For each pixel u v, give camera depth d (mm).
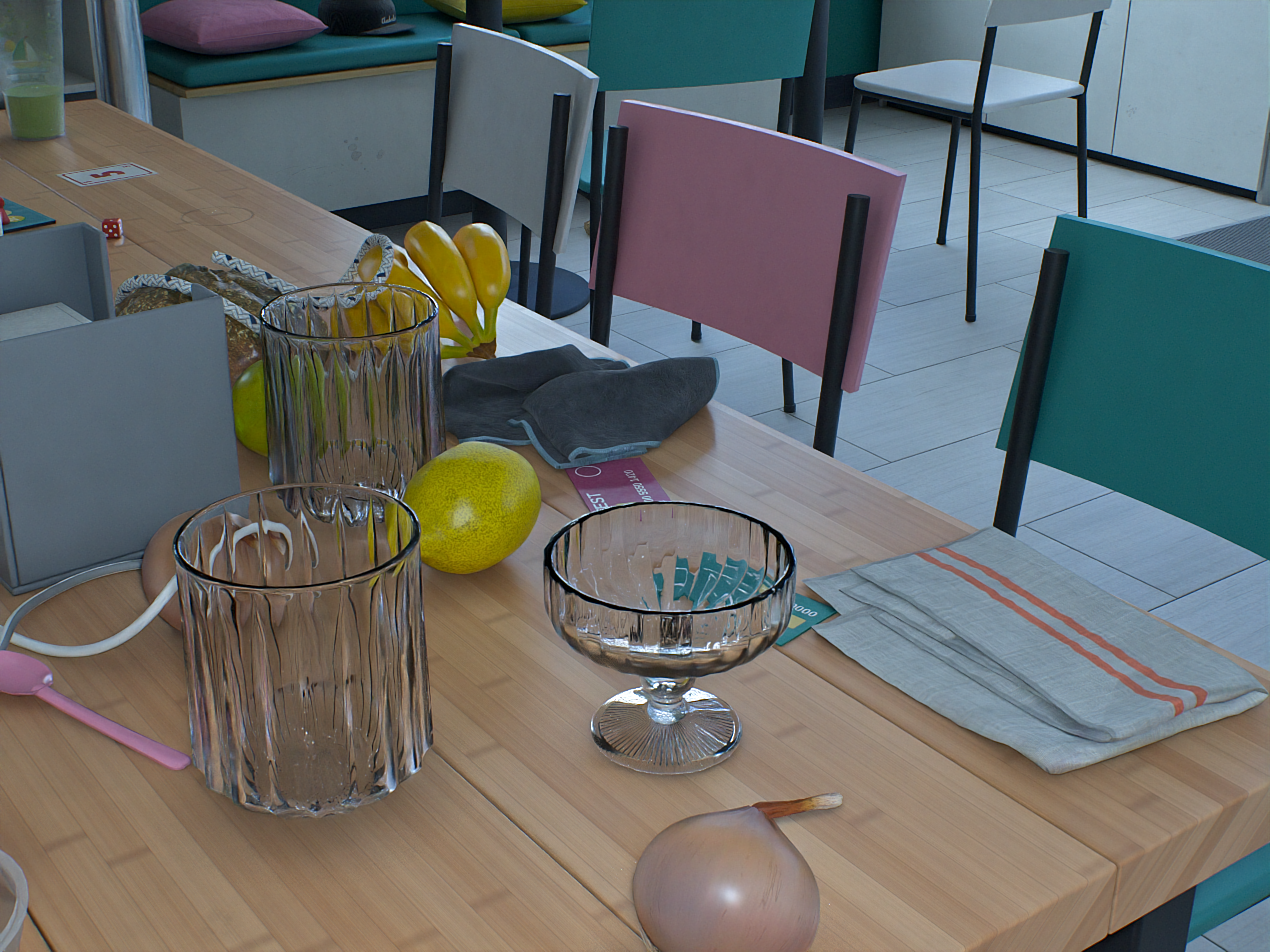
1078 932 754
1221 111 4606
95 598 970
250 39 3889
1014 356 3493
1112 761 830
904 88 3699
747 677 899
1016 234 4307
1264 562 2658
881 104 5671
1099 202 4595
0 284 1107
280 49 3990
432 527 960
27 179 1815
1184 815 790
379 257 1328
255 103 3936
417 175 4253
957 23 5293
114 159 1898
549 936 708
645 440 1169
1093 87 4930
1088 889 747
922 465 2985
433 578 997
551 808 790
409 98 4168
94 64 3839
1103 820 786
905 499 1103
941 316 3718
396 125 4172
